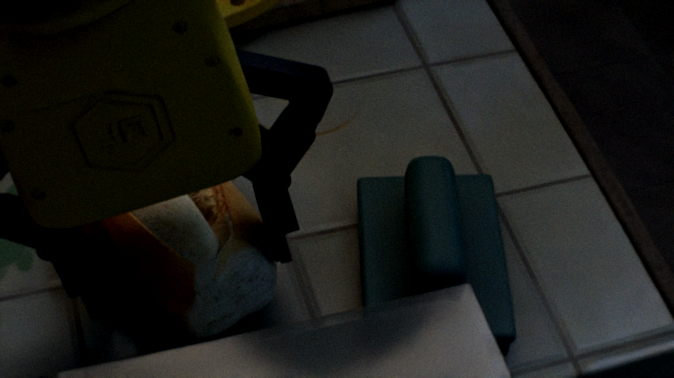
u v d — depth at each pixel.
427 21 0.726
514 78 0.687
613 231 0.604
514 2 2.162
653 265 0.587
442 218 0.547
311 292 0.583
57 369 0.555
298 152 0.519
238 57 0.491
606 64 2.040
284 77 0.495
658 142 1.900
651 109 1.955
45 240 0.516
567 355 0.552
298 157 0.520
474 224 0.584
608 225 0.607
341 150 0.650
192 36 0.451
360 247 0.579
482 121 0.663
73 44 0.441
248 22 0.715
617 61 2.042
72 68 0.447
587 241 0.600
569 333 0.561
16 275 0.596
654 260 0.589
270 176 0.520
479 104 0.673
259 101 0.679
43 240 0.515
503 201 0.621
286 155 0.518
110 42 0.444
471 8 0.734
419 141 0.653
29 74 0.446
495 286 0.557
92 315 0.545
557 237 0.602
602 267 0.588
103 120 0.466
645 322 0.563
